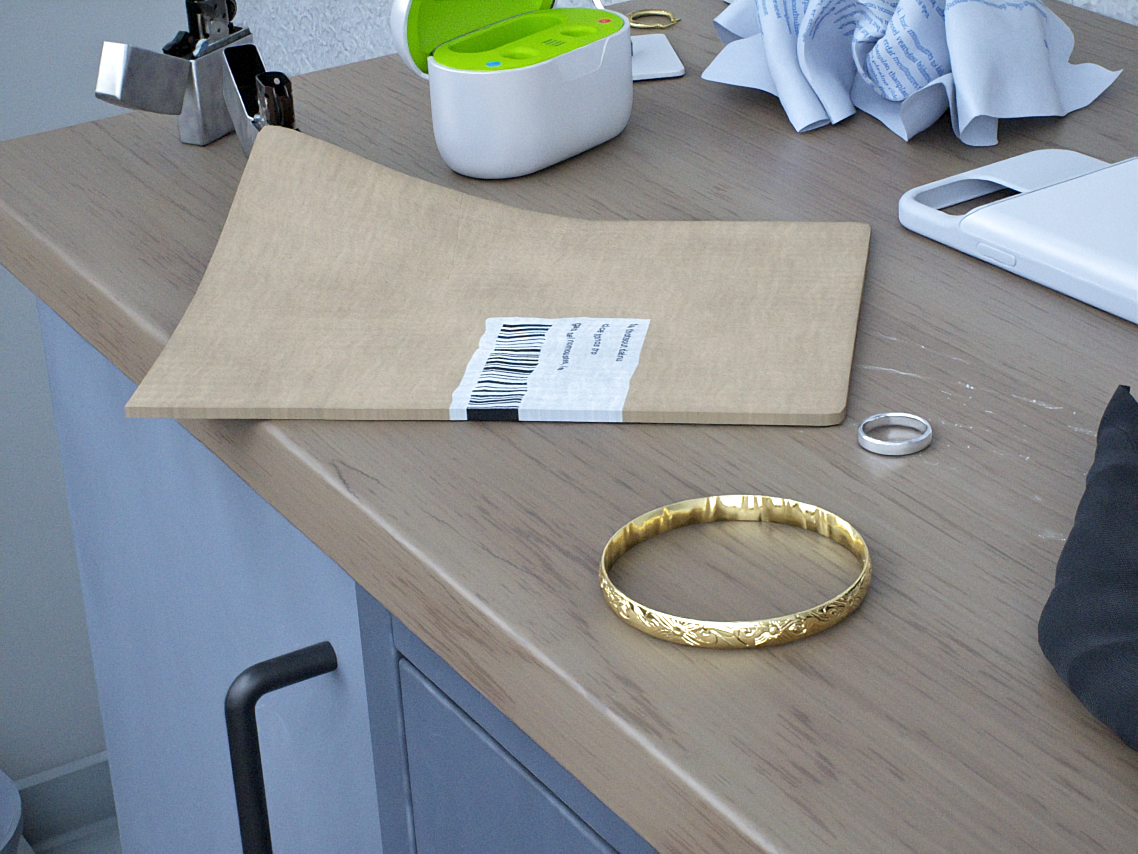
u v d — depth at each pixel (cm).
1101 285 77.4
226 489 86.7
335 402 74.2
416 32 91.2
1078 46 101.5
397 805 77.4
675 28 106.8
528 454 71.2
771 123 95.3
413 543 67.0
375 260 82.9
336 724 83.3
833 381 73.4
